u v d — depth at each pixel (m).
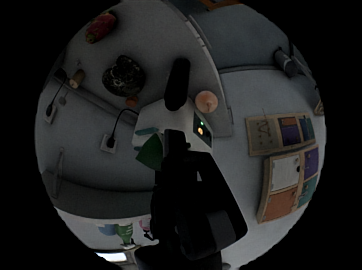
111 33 0.090
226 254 0.225
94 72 0.207
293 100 0.389
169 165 0.052
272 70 0.570
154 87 0.326
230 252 0.225
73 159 0.234
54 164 0.111
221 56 0.788
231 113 0.692
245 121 0.660
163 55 0.200
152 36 0.139
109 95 0.356
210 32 0.521
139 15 0.065
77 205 0.092
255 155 0.543
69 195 0.097
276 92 0.531
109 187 0.383
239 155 0.616
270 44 0.300
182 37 0.145
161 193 0.055
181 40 0.154
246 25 0.258
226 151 0.680
